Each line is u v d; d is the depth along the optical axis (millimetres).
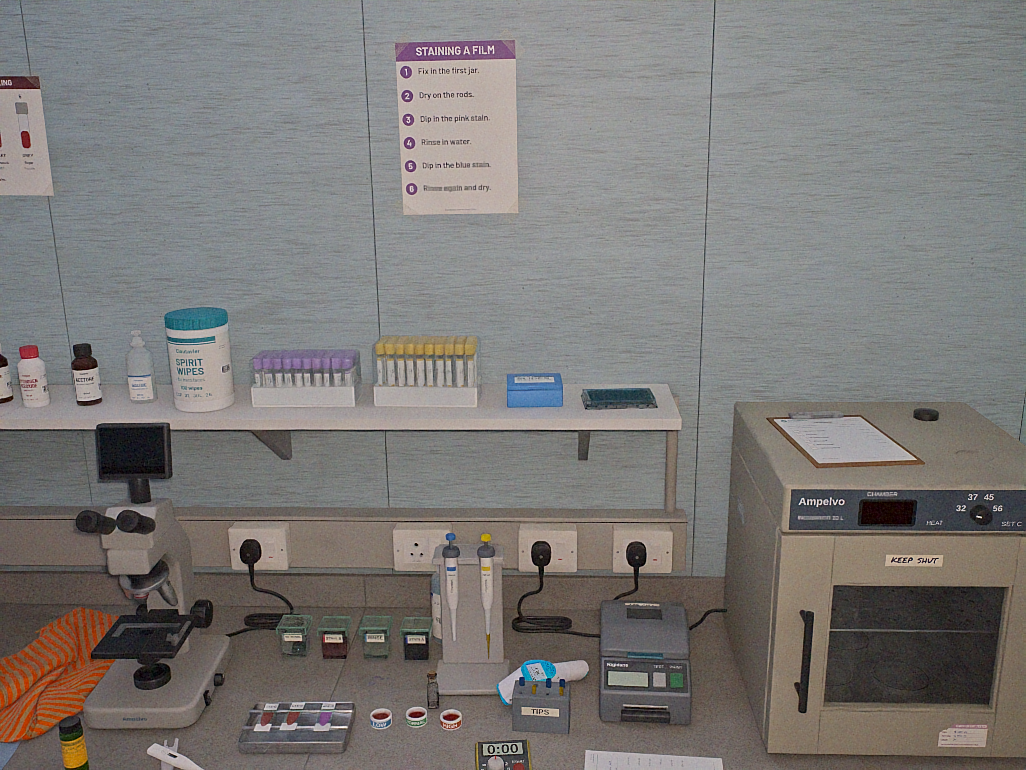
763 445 1525
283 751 1530
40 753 1543
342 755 1527
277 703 1629
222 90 1730
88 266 1830
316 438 1904
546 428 1644
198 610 1734
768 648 1471
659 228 1761
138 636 1618
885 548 1383
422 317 1827
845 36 1658
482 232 1778
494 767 1435
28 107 1754
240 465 1927
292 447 1912
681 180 1736
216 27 1701
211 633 1893
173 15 1699
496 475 1908
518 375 1759
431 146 1739
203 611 1732
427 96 1716
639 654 1610
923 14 1643
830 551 1388
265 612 1970
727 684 1699
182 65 1722
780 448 1509
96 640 1867
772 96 1690
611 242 1772
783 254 1764
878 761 1494
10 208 1807
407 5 1677
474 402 1706
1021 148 1694
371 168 1756
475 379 1741
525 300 1809
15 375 1897
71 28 1713
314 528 1901
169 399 1785
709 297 1792
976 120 1685
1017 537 1370
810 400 1836
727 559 1825
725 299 1791
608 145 1725
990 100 1675
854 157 1712
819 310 1789
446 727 1584
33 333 1872
